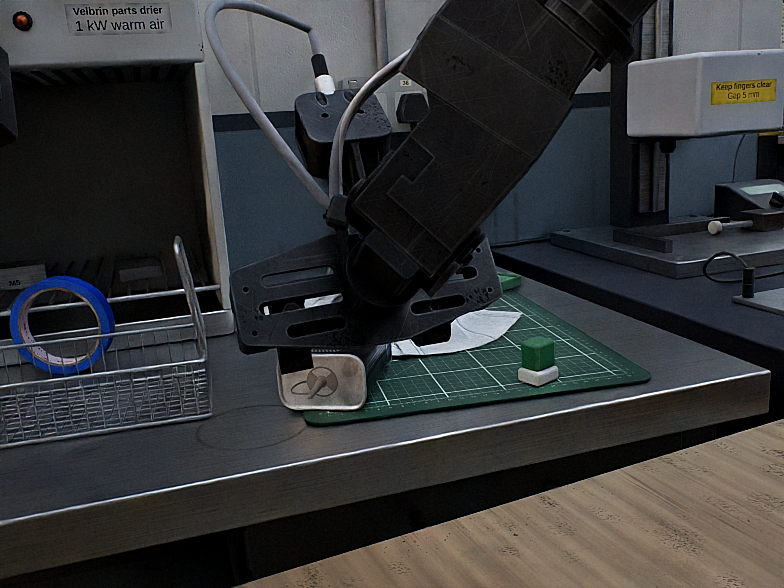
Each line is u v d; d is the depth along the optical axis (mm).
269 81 1147
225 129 1141
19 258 1040
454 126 291
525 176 1313
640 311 896
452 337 759
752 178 1465
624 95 1222
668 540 430
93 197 1054
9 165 1013
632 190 1243
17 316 741
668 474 505
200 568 1272
